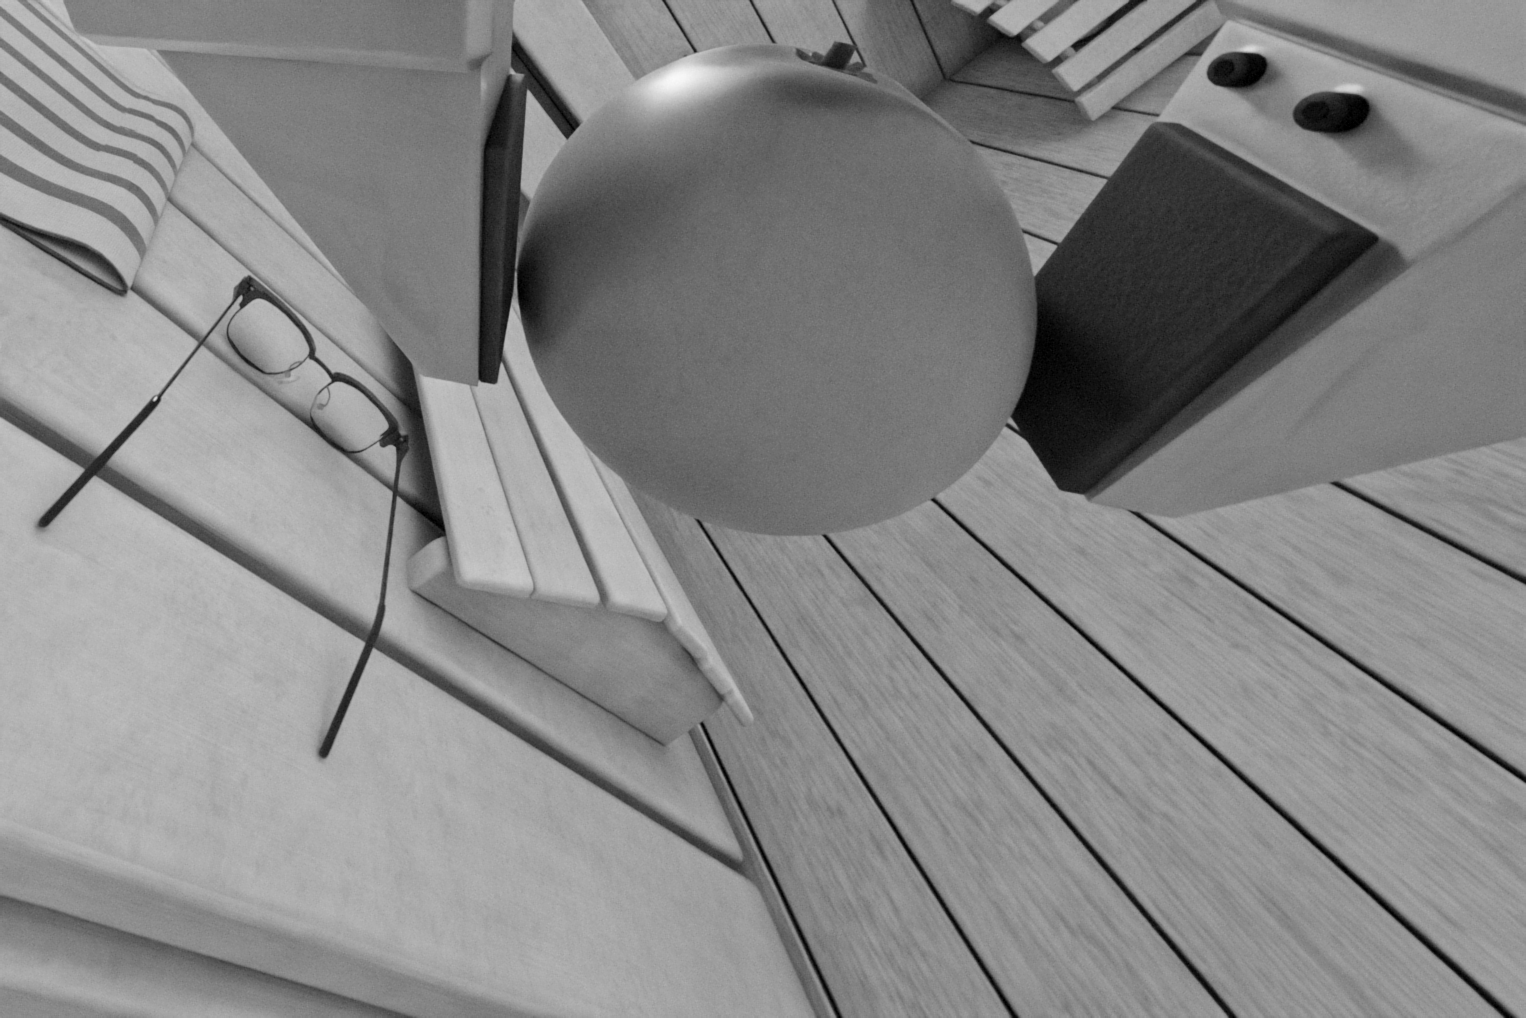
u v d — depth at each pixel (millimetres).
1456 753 288
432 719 258
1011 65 748
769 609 505
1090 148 610
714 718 477
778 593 509
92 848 142
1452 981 256
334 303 480
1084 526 422
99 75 404
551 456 408
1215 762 326
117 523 201
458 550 298
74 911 146
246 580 228
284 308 319
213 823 164
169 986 158
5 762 139
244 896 160
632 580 338
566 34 652
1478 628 306
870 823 388
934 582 451
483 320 54
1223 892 300
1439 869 272
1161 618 372
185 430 255
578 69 668
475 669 306
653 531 617
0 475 181
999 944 329
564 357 53
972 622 423
